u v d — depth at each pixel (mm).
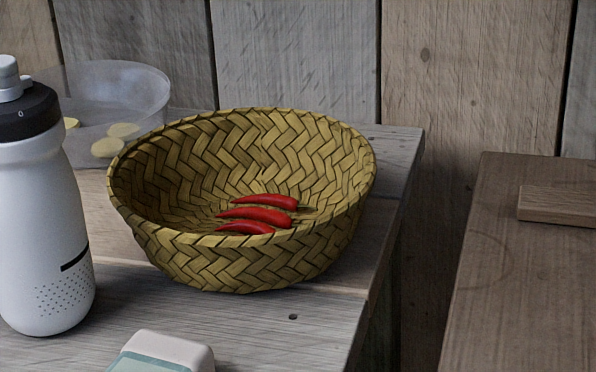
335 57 1039
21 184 634
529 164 855
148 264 782
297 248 698
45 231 651
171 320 712
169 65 1103
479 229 763
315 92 1067
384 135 971
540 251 732
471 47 990
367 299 735
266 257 690
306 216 827
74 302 690
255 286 718
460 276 706
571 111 995
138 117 1037
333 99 1065
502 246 740
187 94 1116
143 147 821
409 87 1032
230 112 867
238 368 660
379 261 771
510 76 994
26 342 698
